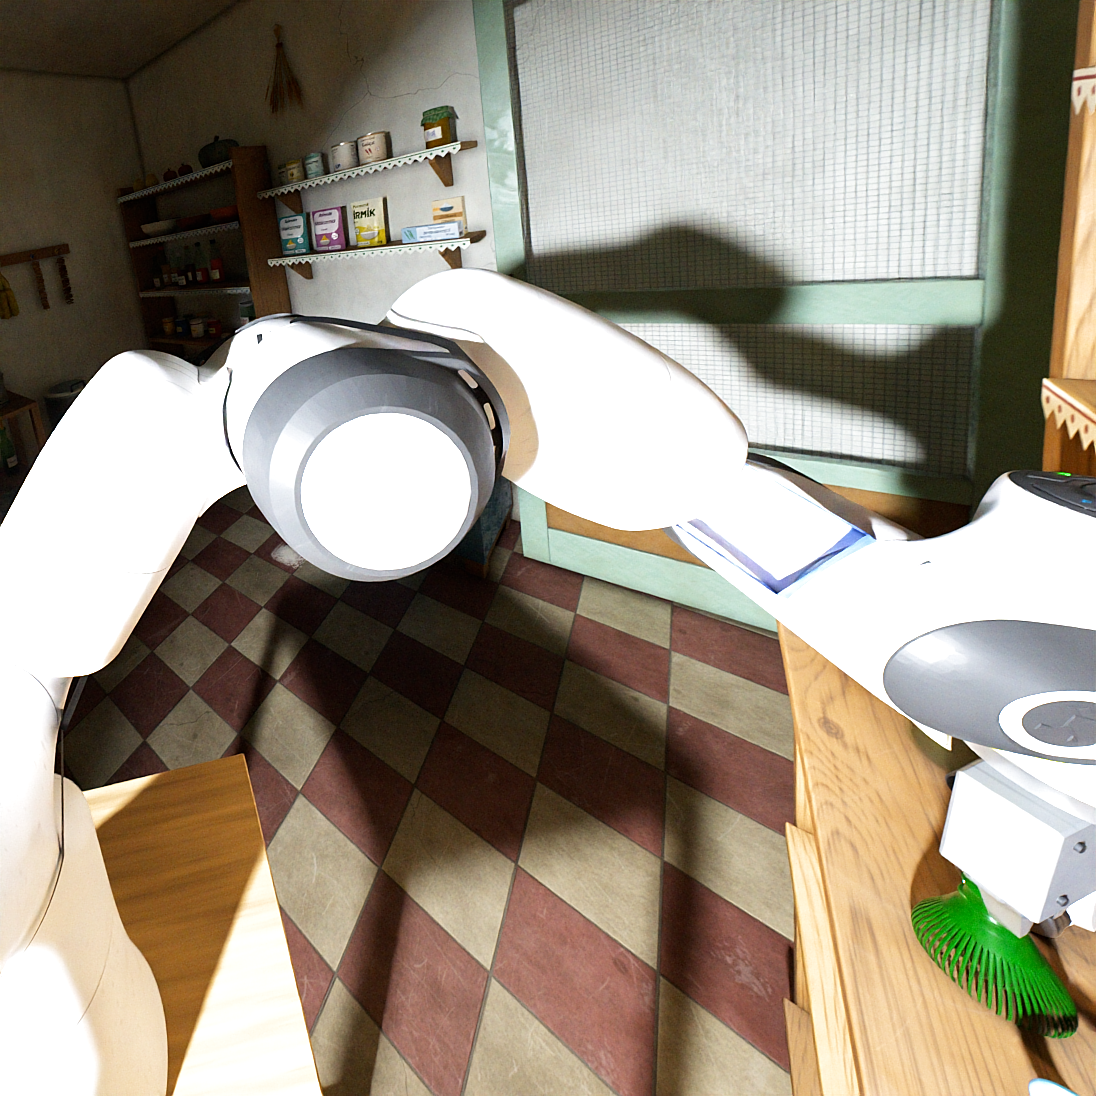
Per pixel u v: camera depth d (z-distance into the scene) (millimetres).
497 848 975
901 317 1012
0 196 2453
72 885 297
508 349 225
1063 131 849
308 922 926
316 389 189
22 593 250
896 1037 317
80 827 326
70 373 2705
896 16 1022
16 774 258
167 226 2761
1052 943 340
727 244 1280
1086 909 335
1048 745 226
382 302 2066
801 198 1172
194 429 244
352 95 1950
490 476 185
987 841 286
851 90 1084
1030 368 923
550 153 1516
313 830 1061
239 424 234
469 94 1643
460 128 1687
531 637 1393
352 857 1005
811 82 1122
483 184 1675
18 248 2512
